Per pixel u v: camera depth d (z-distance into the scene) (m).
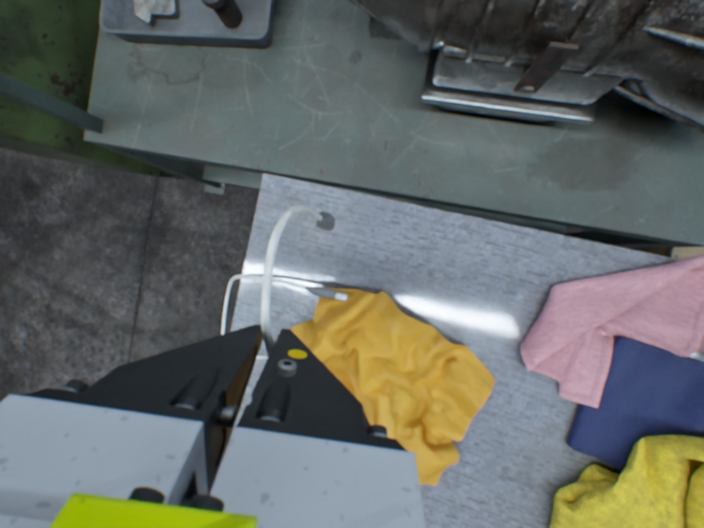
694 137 0.552
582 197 0.577
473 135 0.597
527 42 0.383
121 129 0.686
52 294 1.316
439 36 0.412
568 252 0.332
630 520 0.295
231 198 1.206
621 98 0.564
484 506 0.352
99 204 1.276
